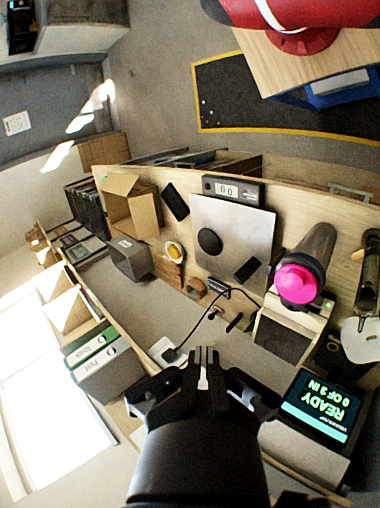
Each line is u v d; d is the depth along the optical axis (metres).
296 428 0.504
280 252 0.527
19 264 1.663
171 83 1.497
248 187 0.506
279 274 0.339
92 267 1.489
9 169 1.636
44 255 1.359
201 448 0.072
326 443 0.423
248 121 1.247
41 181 1.938
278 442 0.336
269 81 0.445
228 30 0.930
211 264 0.754
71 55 1.537
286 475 0.247
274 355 0.776
